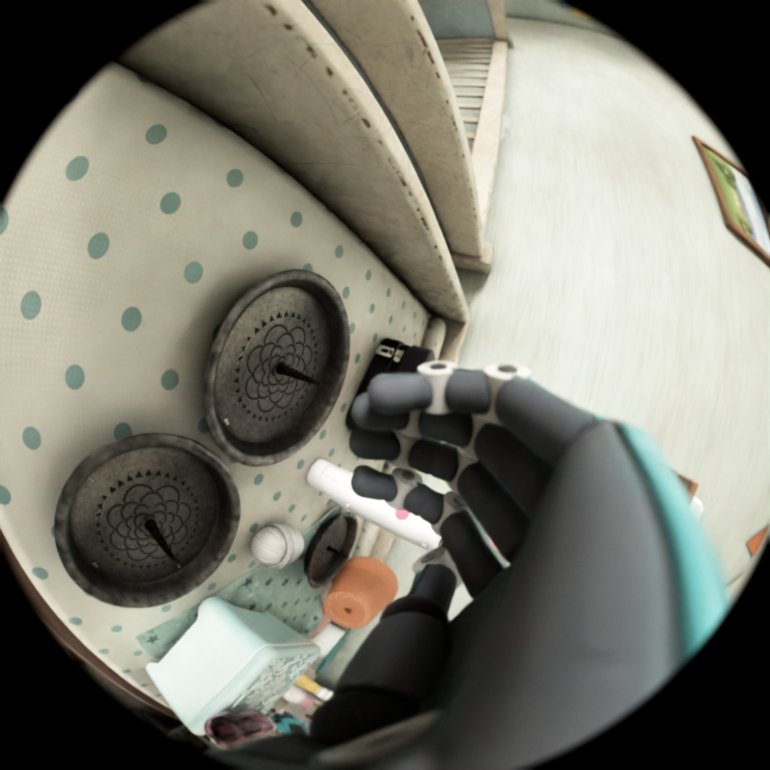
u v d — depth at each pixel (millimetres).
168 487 88
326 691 243
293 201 113
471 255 391
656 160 220
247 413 129
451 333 430
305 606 293
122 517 63
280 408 152
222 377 108
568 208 360
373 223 163
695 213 195
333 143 84
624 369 330
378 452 68
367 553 430
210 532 115
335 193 131
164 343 80
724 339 198
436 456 65
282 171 99
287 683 108
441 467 64
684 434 258
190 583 90
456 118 133
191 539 102
